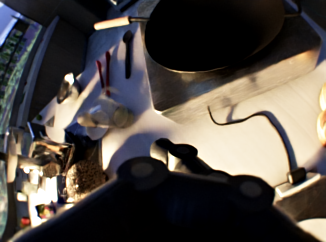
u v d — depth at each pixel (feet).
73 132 2.427
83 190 1.411
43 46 7.062
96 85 2.438
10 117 5.706
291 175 0.695
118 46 2.428
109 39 8.950
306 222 0.659
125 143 1.754
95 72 2.583
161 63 1.143
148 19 1.377
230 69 0.911
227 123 1.206
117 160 1.749
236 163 1.108
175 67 1.092
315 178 0.545
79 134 2.309
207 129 1.305
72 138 2.398
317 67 0.887
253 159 1.050
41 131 1.970
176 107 1.064
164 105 1.099
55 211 2.191
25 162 1.454
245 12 1.108
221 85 0.919
